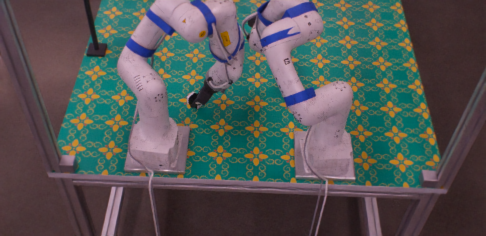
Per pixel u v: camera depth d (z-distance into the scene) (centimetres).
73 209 178.3
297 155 165.6
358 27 208.1
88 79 185.4
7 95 303.4
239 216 258.8
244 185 164.4
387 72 192.7
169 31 145.6
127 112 176.5
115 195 238.6
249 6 214.0
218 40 143.9
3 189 263.9
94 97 180.2
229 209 261.1
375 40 203.5
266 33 140.2
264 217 258.9
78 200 172.8
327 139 155.3
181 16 139.7
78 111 176.0
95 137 169.4
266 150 168.5
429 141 173.0
